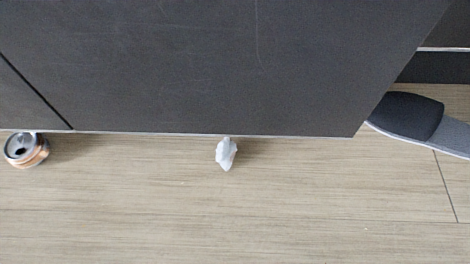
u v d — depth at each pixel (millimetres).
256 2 234
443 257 443
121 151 533
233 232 462
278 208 480
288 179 505
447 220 470
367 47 272
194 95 345
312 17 245
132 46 280
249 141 542
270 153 530
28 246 452
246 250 449
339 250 448
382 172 511
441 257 443
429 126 501
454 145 521
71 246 452
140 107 371
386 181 503
